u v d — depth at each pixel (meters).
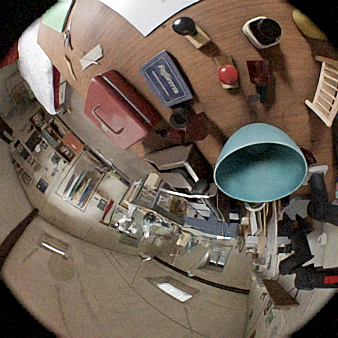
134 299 1.003
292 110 0.121
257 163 0.244
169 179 0.333
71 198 2.077
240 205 0.528
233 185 0.250
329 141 0.087
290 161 0.150
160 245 4.698
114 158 2.478
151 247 4.282
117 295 0.930
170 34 0.101
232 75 0.095
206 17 0.058
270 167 0.214
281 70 0.080
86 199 2.308
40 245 0.711
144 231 2.590
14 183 0.755
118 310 0.590
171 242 5.010
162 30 0.095
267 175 0.220
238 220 0.681
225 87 0.152
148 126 0.243
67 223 2.044
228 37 0.080
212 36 0.088
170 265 3.656
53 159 1.821
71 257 1.170
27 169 1.249
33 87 0.515
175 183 0.341
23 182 1.119
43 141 1.579
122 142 0.308
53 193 1.868
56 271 0.408
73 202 2.118
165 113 0.265
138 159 2.087
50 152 1.847
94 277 1.089
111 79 0.175
